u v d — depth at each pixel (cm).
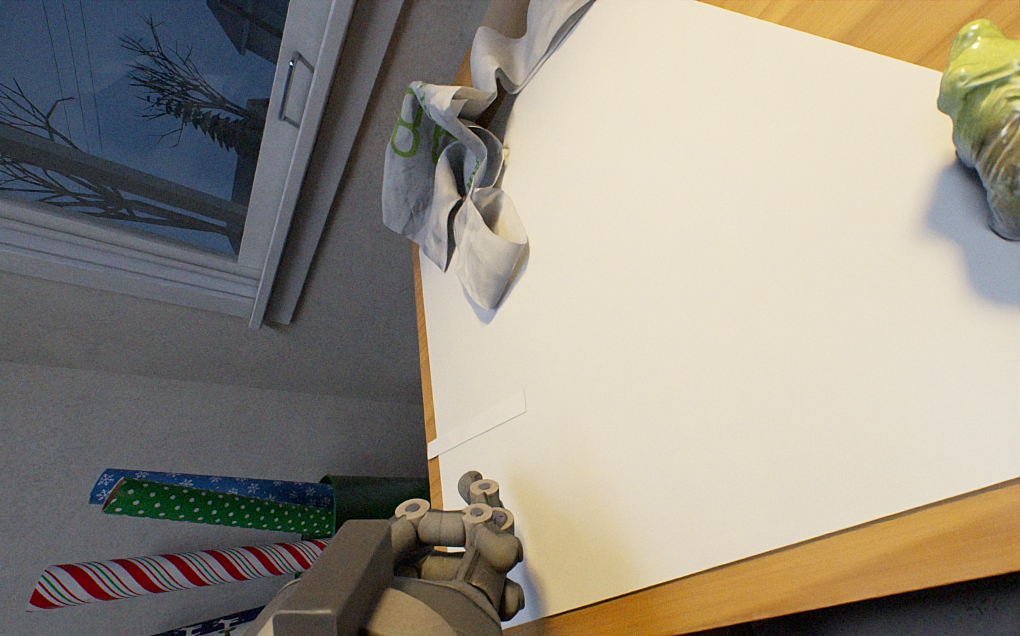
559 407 21.1
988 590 18.9
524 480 22.0
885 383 10.5
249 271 85.4
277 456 101.5
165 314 83.2
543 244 26.3
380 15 52.3
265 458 99.5
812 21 14.9
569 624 17.3
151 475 59.5
